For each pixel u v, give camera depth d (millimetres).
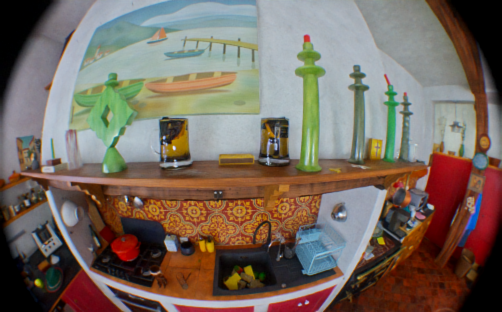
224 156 448
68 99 369
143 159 479
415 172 1282
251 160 454
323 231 1180
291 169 392
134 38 388
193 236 1218
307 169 368
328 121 564
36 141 426
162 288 695
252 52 470
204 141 507
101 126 295
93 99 387
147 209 1106
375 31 795
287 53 520
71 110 360
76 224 611
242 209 1214
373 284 1036
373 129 605
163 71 433
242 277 1029
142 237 1123
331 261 978
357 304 941
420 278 767
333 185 575
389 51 986
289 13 503
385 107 614
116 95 290
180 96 452
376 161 523
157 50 417
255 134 528
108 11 329
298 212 1297
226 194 525
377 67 594
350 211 901
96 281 571
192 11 414
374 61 589
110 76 268
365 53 576
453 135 1072
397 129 1306
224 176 326
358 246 757
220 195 510
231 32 451
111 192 456
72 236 510
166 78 438
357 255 769
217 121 508
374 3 458
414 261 1119
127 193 469
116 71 395
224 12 435
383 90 607
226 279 1002
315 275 870
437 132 1496
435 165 1475
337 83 559
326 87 553
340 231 984
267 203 483
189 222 1182
